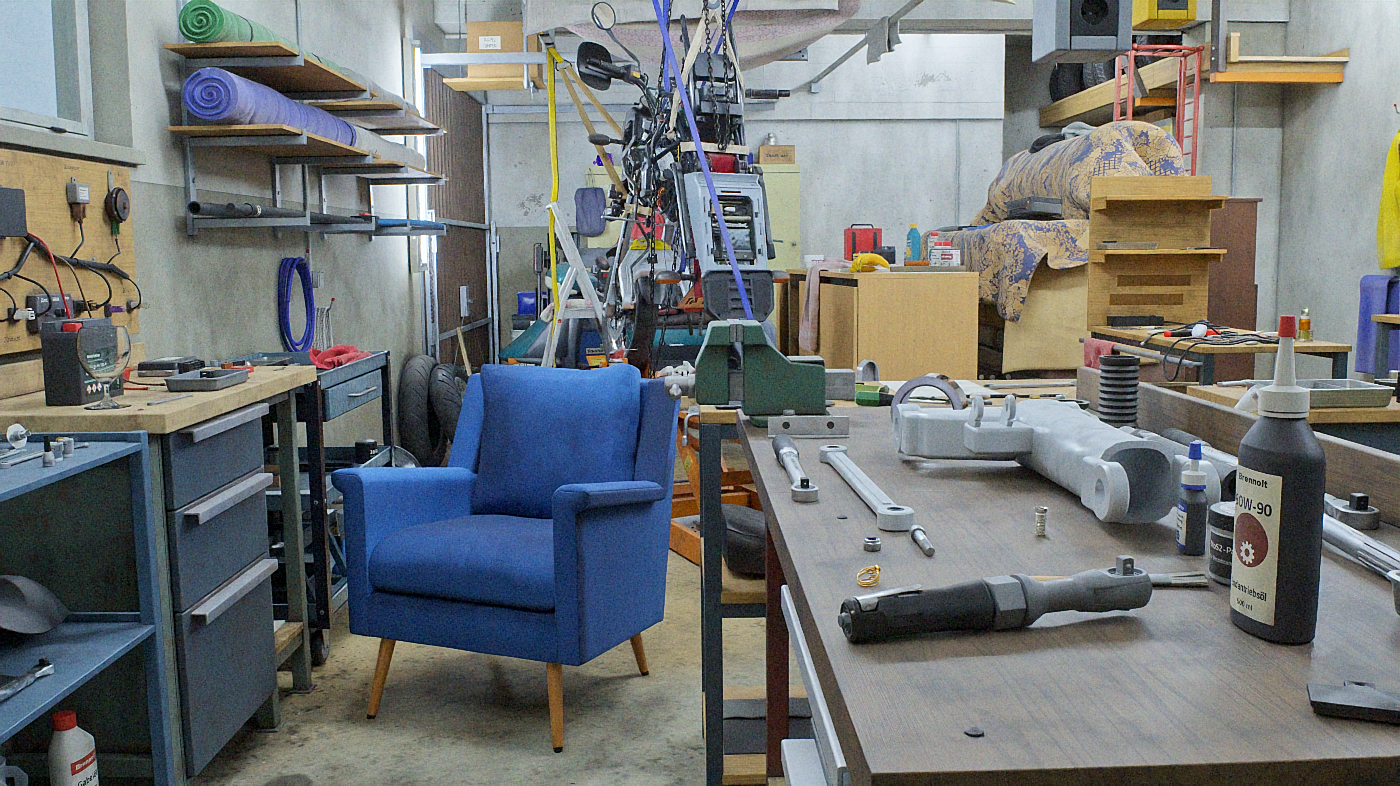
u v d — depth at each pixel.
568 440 3.120
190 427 2.313
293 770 2.614
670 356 7.593
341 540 3.696
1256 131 7.134
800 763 1.139
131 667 2.272
